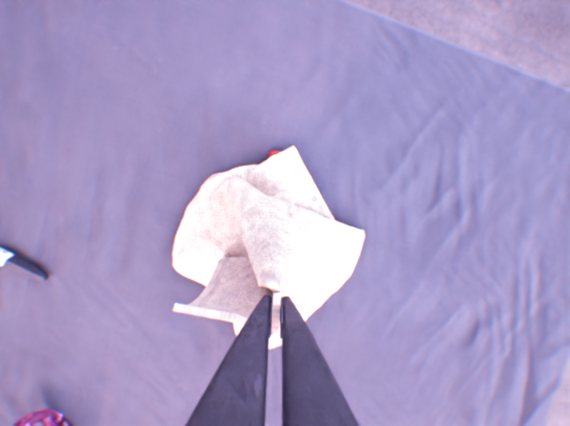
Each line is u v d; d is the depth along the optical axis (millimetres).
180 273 278
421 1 1147
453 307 308
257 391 95
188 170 270
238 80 268
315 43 272
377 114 283
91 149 261
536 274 315
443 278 304
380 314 301
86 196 264
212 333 285
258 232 191
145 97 262
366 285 297
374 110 283
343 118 280
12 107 252
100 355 277
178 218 273
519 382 324
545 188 307
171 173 269
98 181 264
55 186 260
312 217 259
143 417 286
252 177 260
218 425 83
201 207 260
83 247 267
